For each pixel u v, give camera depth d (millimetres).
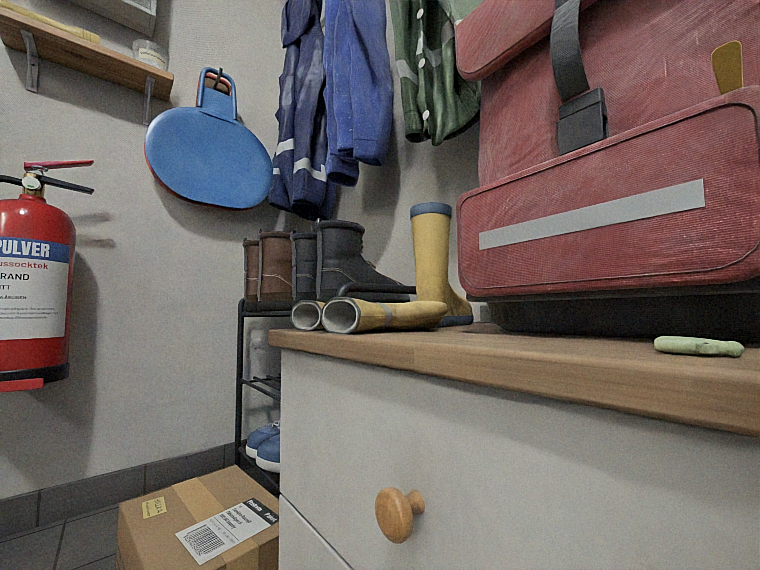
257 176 1048
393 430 257
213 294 1011
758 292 183
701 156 172
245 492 639
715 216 167
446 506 214
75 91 836
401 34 589
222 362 1015
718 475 120
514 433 180
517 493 178
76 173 827
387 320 326
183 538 508
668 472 131
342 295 553
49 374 665
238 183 1013
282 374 426
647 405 125
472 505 199
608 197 206
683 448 127
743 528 115
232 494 632
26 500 731
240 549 484
